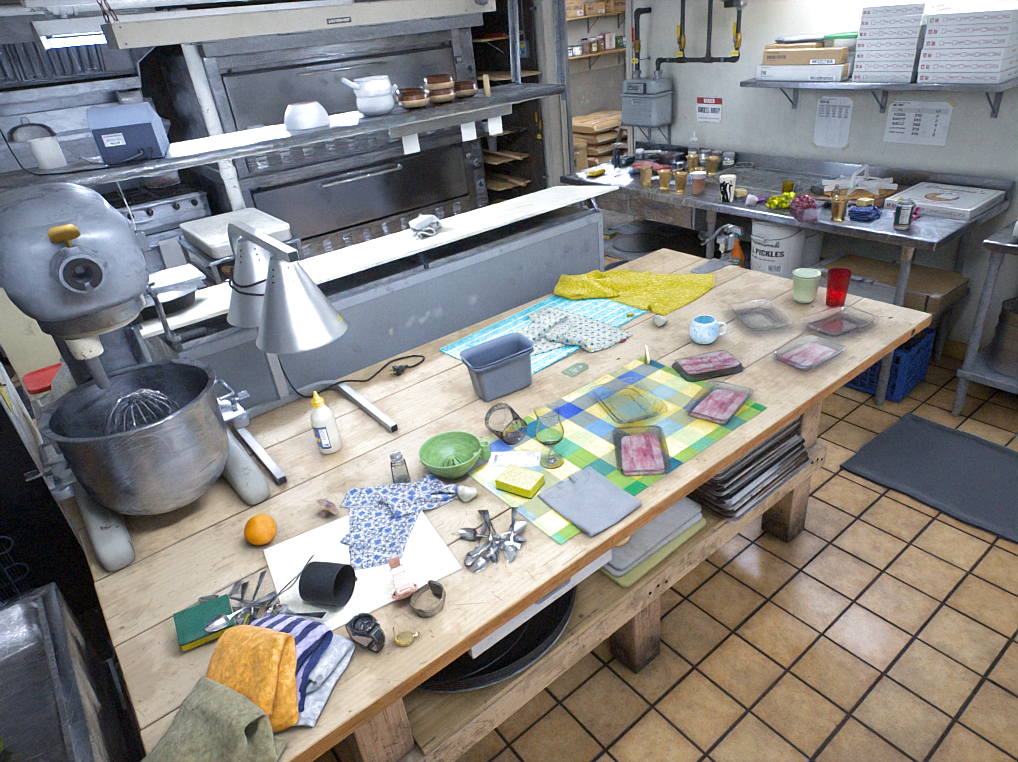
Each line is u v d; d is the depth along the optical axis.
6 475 1.926
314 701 1.163
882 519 2.647
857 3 3.392
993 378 3.000
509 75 5.132
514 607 1.339
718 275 2.736
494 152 5.852
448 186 5.429
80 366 1.633
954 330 3.609
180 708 1.152
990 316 3.448
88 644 1.395
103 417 1.672
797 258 3.592
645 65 4.525
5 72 4.433
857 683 2.052
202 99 4.049
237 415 1.697
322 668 1.189
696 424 1.817
